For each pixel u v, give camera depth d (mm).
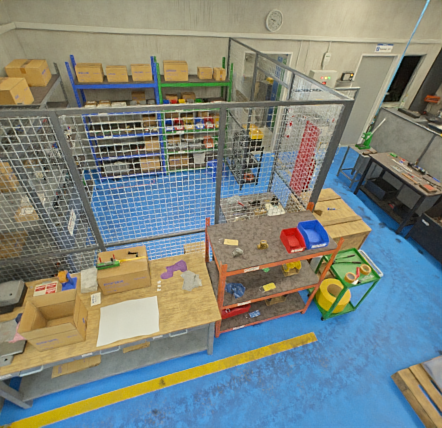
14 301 1996
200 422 2244
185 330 2147
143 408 2291
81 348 1853
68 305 1932
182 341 2564
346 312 2965
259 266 2120
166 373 2513
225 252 2181
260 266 2124
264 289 2555
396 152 4661
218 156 1976
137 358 2416
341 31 4797
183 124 4826
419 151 4263
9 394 1989
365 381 2575
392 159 4466
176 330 2007
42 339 1722
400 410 2414
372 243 4073
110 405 2292
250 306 2829
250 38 4434
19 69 2931
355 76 5565
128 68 4203
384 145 4878
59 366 2293
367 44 5103
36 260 2248
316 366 2651
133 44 4015
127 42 3977
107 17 3724
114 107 1553
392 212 4388
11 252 2204
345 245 3257
